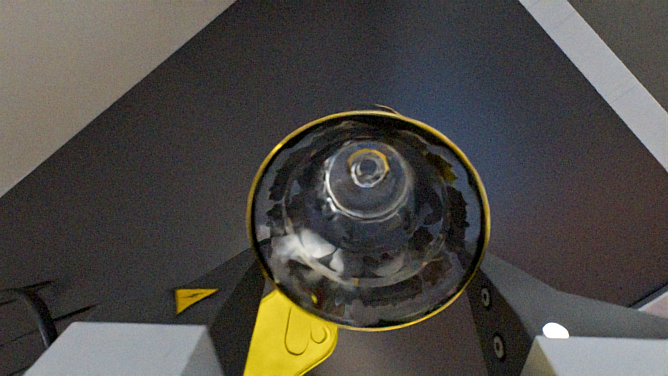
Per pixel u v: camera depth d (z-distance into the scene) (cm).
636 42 93.0
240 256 12.3
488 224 10.4
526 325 8.0
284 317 22.2
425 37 29.4
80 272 33.9
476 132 28.4
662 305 24.9
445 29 29.1
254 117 31.6
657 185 26.1
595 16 94.9
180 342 7.8
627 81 27.0
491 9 28.6
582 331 7.8
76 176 34.4
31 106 28.8
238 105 31.9
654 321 7.9
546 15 28.2
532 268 27.3
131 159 33.5
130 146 33.5
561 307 8.5
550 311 8.4
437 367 28.2
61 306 34.1
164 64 33.3
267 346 22.3
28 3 22.0
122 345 7.8
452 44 29.0
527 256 27.4
